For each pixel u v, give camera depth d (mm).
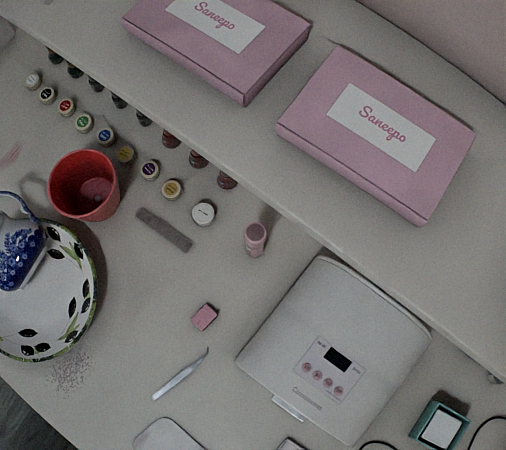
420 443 782
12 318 813
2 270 751
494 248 400
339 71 404
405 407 795
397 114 396
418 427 764
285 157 415
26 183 871
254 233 726
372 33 439
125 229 854
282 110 423
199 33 411
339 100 398
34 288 825
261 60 405
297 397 704
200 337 819
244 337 820
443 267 397
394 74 431
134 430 788
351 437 712
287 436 787
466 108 425
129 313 827
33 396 797
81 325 783
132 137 887
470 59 414
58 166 780
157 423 786
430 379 804
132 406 796
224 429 790
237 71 403
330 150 390
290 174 412
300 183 410
